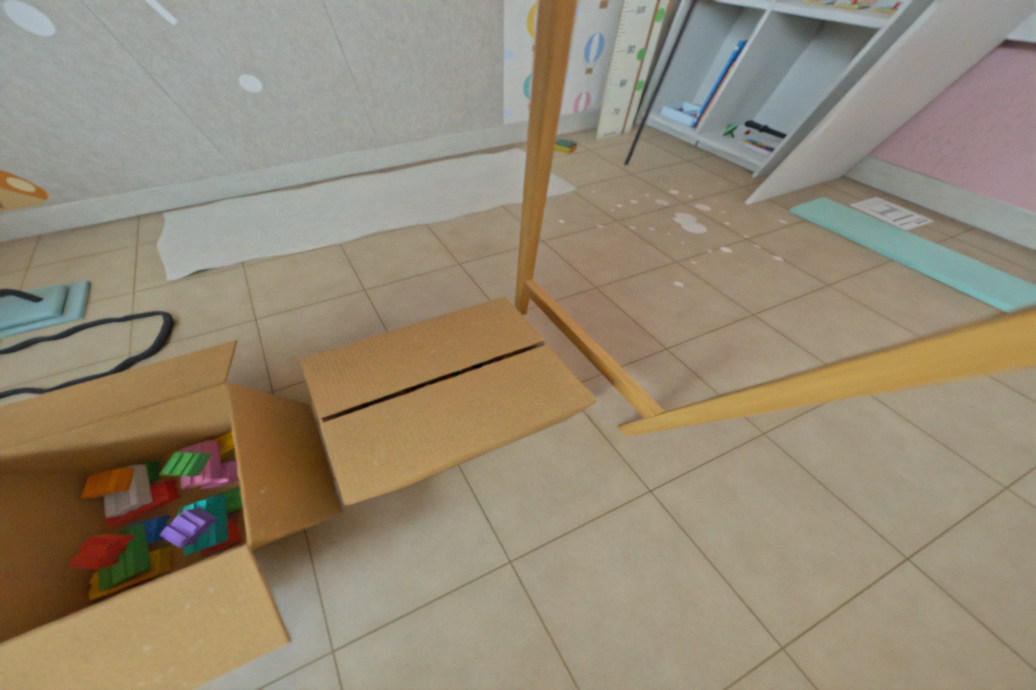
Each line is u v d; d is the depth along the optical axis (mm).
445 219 962
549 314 572
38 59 661
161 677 279
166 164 903
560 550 470
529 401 402
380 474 352
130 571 418
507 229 933
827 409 596
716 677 392
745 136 1168
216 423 521
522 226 471
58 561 417
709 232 917
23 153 775
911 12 698
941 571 452
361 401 404
